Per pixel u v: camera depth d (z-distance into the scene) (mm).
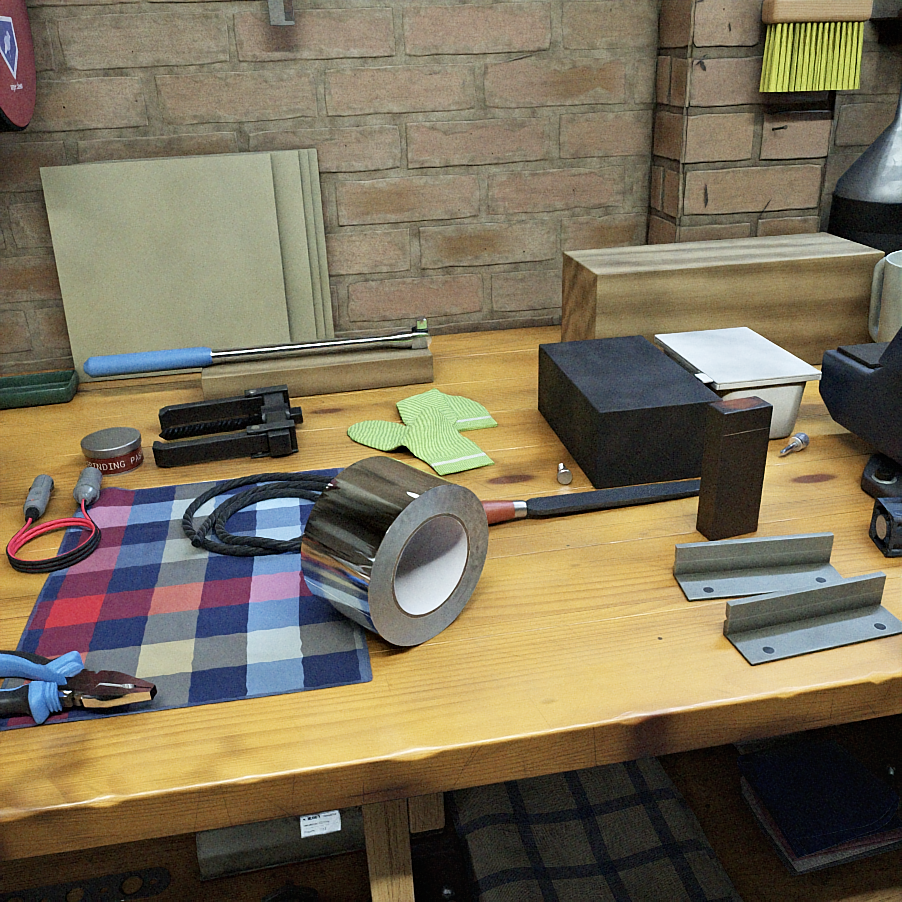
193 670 646
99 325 1206
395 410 1095
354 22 1175
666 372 943
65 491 921
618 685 617
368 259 1310
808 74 1150
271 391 1075
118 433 973
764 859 1085
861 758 1231
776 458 937
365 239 1297
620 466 879
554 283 1378
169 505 883
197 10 1137
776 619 665
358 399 1133
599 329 1109
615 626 679
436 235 1313
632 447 873
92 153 1182
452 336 1363
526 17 1211
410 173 1271
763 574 732
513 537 806
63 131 1166
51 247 1223
